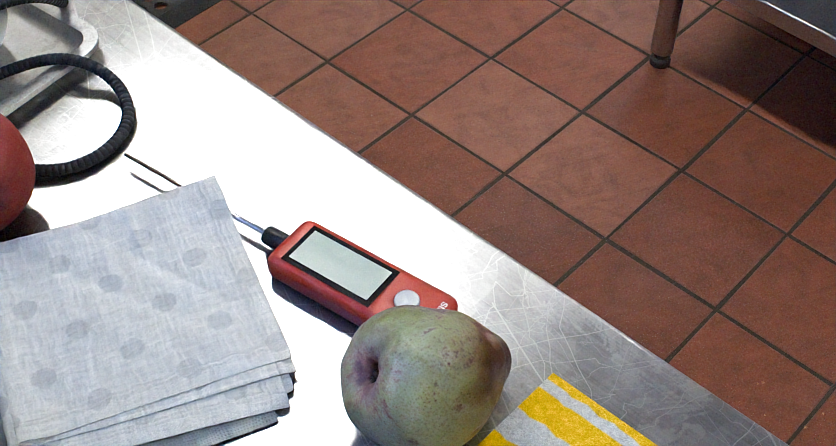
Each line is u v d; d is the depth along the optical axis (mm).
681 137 1994
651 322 1732
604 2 2239
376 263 613
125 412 561
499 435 561
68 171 672
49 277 614
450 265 635
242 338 590
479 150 1965
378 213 659
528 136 1989
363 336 529
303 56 2121
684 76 2102
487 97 2053
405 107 2033
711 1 2248
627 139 1991
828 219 1874
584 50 2144
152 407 563
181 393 569
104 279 614
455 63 2113
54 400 563
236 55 2121
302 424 567
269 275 629
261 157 688
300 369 589
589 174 1932
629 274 1793
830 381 1664
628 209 1881
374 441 539
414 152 1961
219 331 593
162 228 635
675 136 1995
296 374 586
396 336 516
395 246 643
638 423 570
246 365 579
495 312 614
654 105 2047
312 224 631
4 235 645
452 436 516
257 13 2204
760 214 1878
